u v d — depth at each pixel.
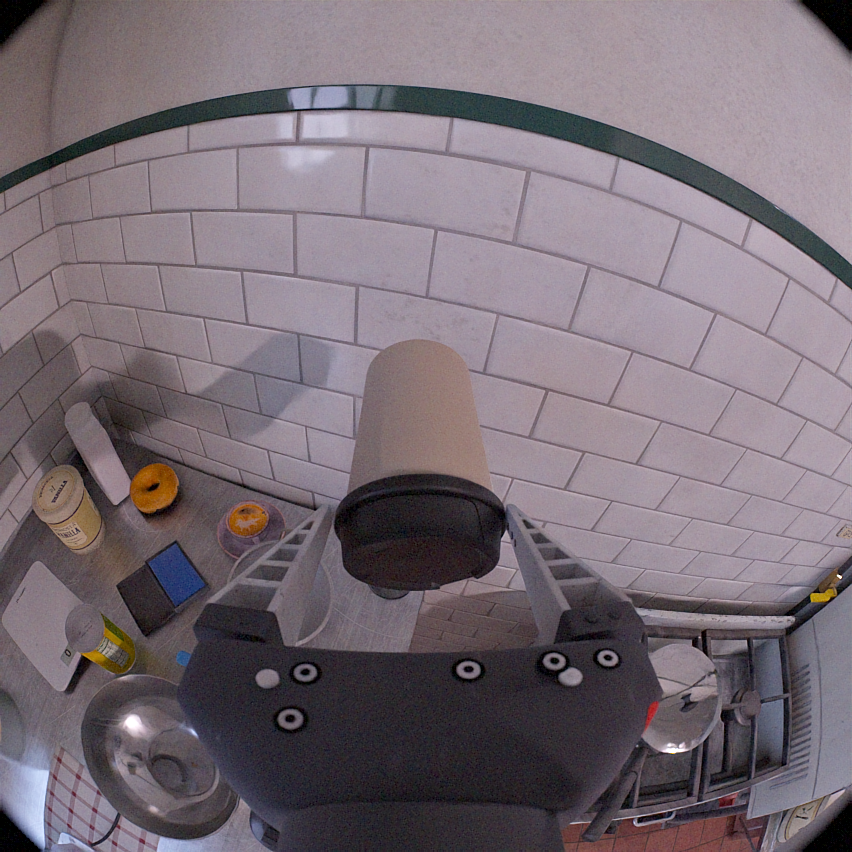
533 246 0.359
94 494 0.626
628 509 0.551
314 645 0.519
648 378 0.414
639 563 0.629
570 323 0.402
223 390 0.581
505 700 0.077
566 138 0.279
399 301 0.429
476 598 0.812
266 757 0.059
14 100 0.177
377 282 0.420
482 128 0.294
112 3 0.157
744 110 0.197
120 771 0.270
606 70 0.227
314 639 0.526
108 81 0.264
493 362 0.452
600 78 0.235
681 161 0.257
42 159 0.322
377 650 0.528
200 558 0.587
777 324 0.320
